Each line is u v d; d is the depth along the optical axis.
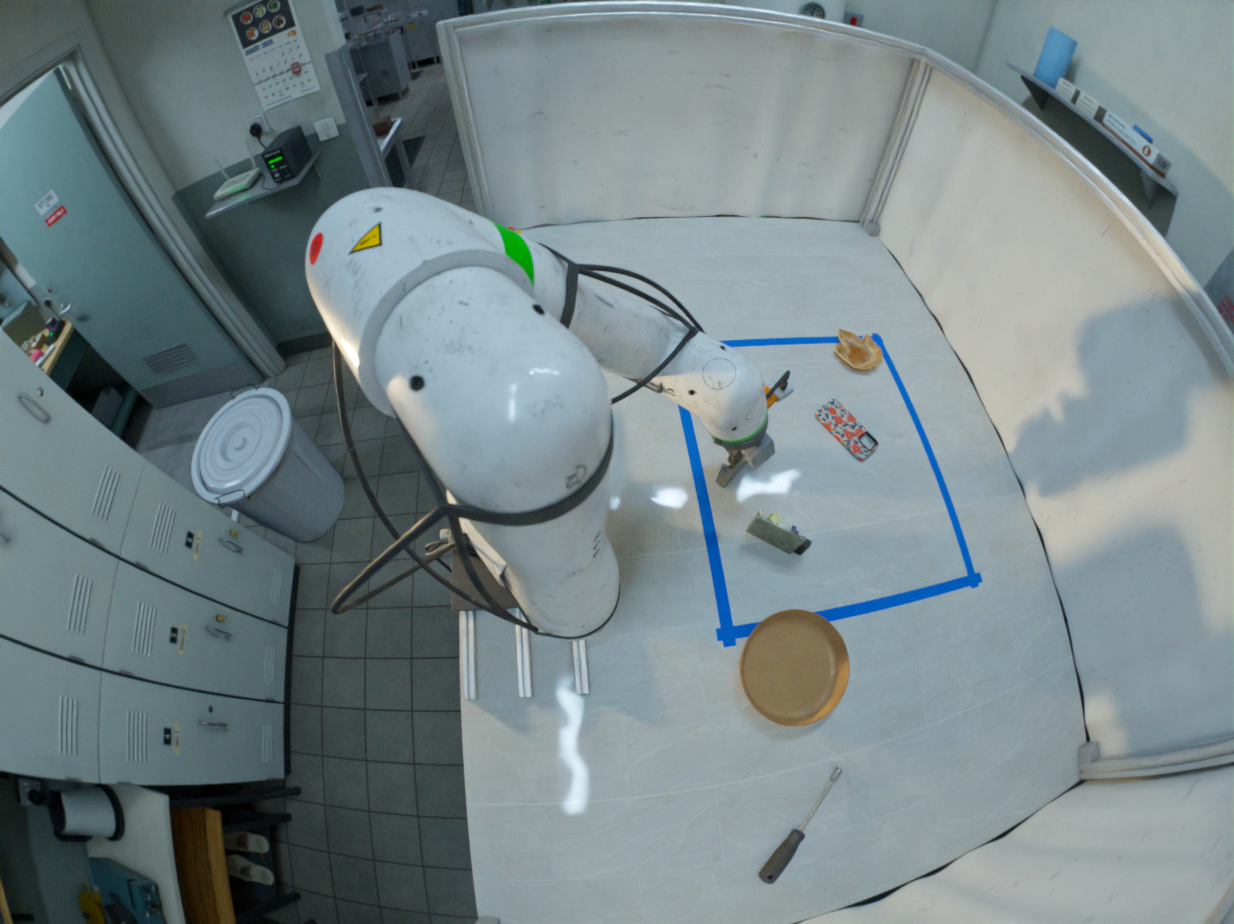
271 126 1.282
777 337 1.092
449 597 1.717
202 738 0.943
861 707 0.683
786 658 0.733
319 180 1.553
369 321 0.225
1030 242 0.720
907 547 0.821
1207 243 0.469
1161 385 0.441
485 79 0.924
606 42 0.869
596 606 0.471
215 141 1.240
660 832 0.608
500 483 0.208
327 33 1.041
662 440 0.960
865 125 1.045
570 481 0.229
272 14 0.899
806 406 0.991
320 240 0.266
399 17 4.991
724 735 0.683
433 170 3.384
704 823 0.611
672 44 0.879
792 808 0.610
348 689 1.534
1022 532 0.811
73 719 0.520
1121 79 0.531
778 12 0.769
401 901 1.131
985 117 0.716
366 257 0.236
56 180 0.871
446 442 0.205
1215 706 0.241
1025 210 0.701
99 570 0.731
